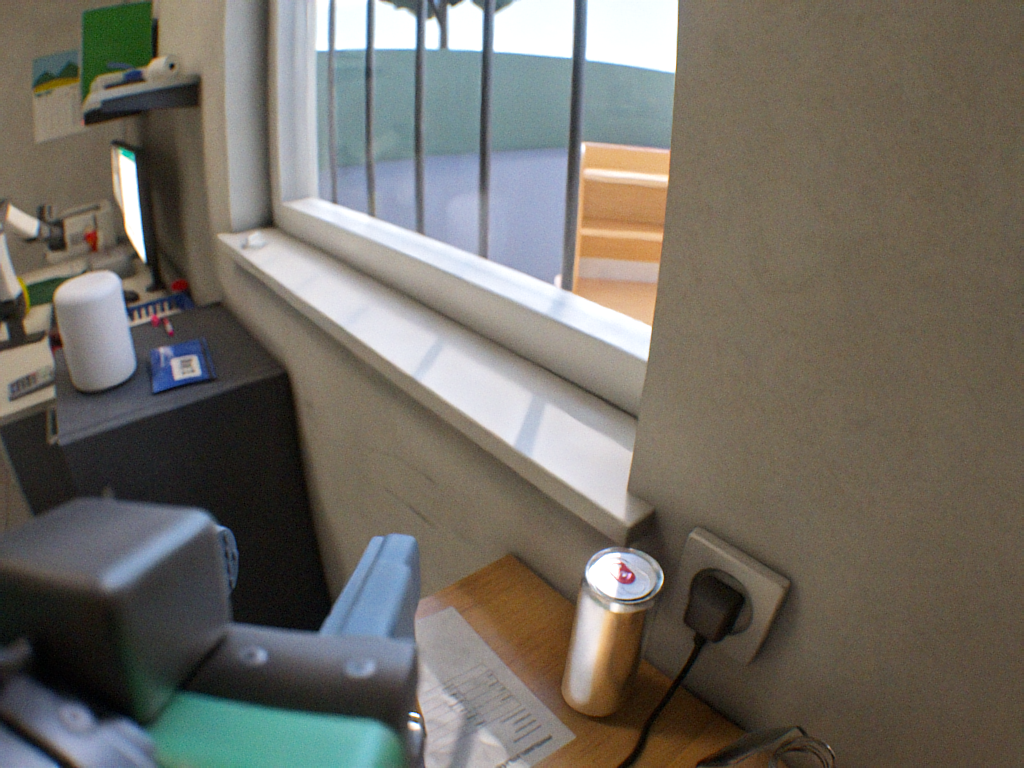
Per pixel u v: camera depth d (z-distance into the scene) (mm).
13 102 2070
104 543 55
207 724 50
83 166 2501
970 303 225
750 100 293
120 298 937
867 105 240
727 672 416
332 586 1251
